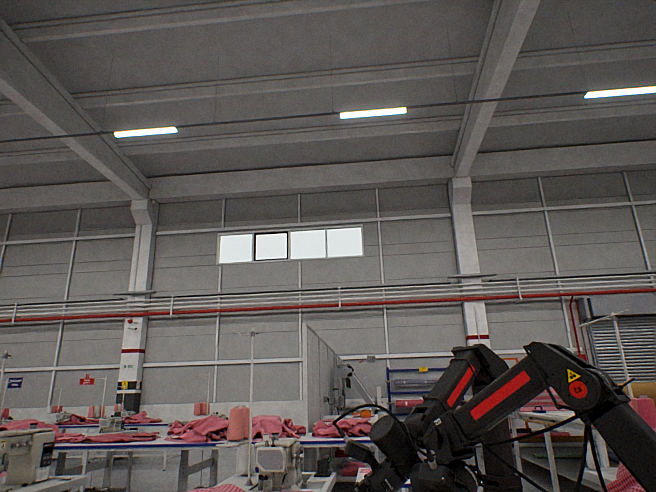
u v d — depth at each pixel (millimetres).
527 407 7423
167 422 8227
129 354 11705
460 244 11723
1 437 2145
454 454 781
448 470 686
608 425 611
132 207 12615
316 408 5919
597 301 10816
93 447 4264
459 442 754
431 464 687
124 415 9564
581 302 11038
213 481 5929
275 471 1966
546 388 663
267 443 2019
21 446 2250
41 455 2365
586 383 628
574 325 10991
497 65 7855
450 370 1020
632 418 598
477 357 1039
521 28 7066
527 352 693
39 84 8838
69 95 9628
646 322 10894
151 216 12816
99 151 10730
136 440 4510
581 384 630
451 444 766
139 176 12452
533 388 693
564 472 4950
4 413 6394
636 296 10762
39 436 2358
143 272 12384
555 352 663
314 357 6013
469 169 11508
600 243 11674
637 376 10543
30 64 8625
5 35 8049
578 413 637
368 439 4053
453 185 11843
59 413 9731
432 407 921
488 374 1053
